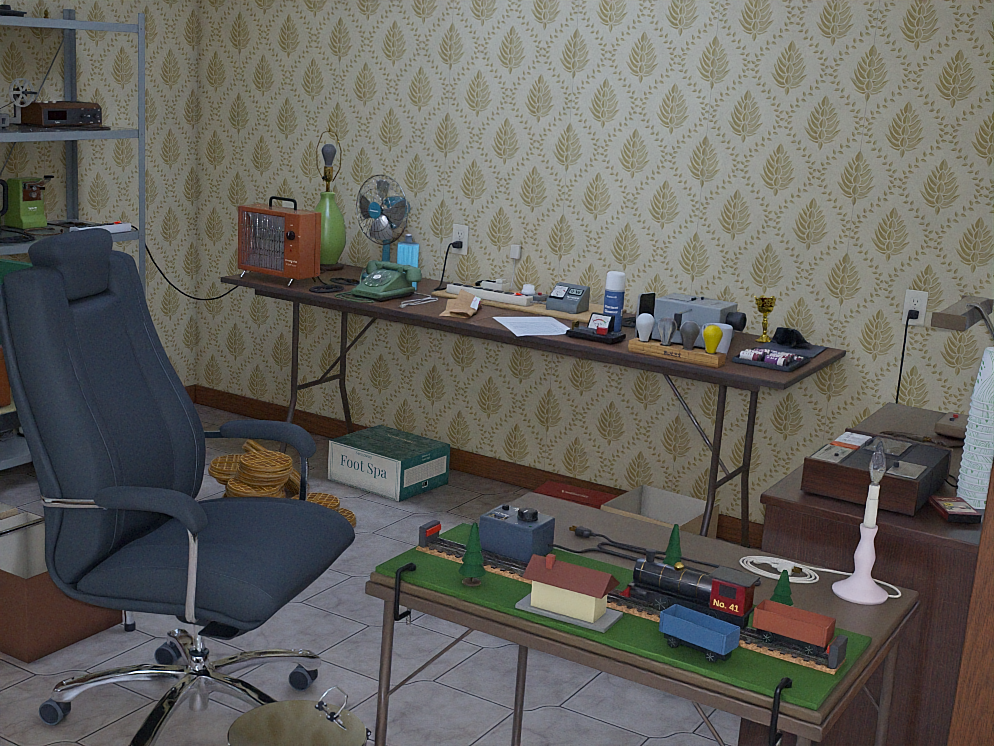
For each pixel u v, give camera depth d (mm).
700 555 2590
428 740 3188
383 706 2474
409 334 5244
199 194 5712
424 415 5276
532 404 4994
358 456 4914
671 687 2106
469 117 4917
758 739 2852
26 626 3417
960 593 2561
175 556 2854
